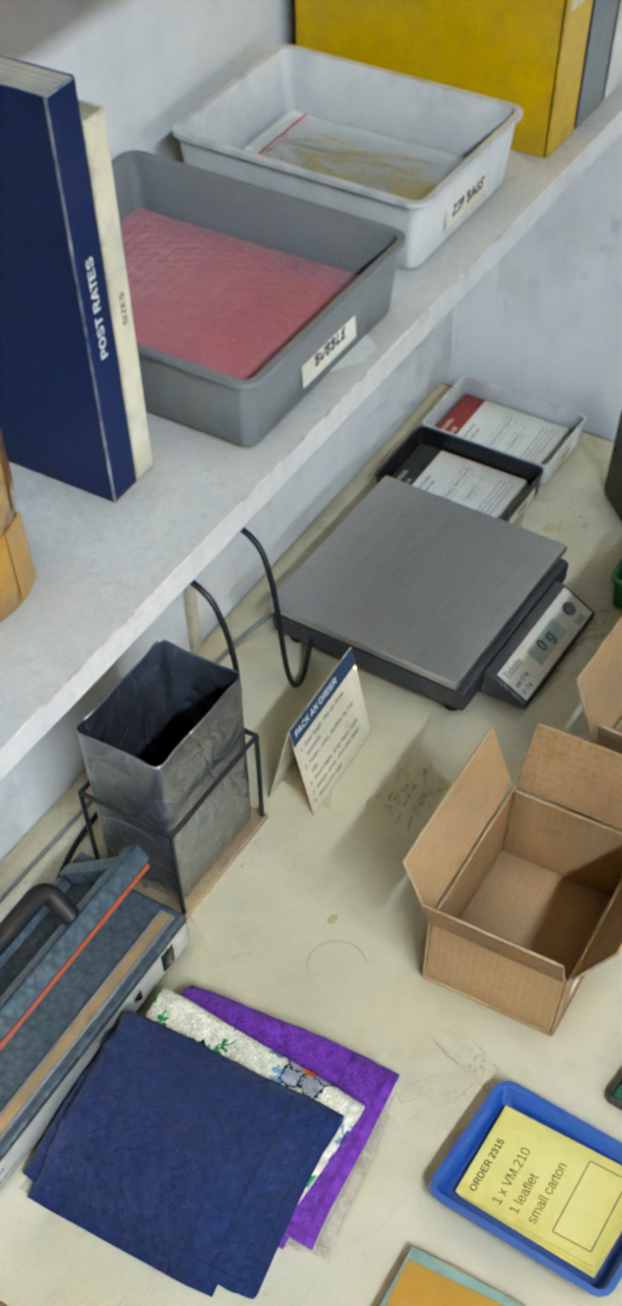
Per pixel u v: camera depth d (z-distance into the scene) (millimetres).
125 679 1069
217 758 1101
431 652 1280
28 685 694
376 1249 1007
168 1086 1027
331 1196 1018
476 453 1492
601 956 986
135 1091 1025
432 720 1300
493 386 1544
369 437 1498
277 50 968
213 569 1319
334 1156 1031
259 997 1131
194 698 1129
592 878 1168
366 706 1312
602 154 1328
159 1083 1028
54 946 997
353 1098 1053
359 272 864
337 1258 1003
